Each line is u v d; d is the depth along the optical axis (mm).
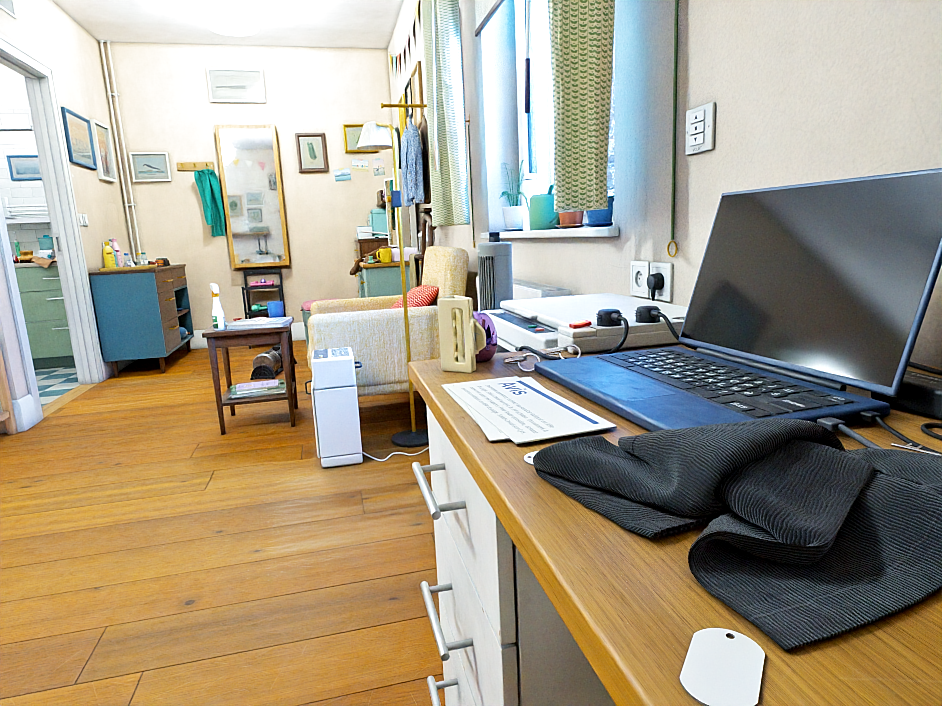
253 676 1291
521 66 2463
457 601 780
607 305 1203
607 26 1163
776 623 269
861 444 484
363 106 5472
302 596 1574
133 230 5198
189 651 1380
